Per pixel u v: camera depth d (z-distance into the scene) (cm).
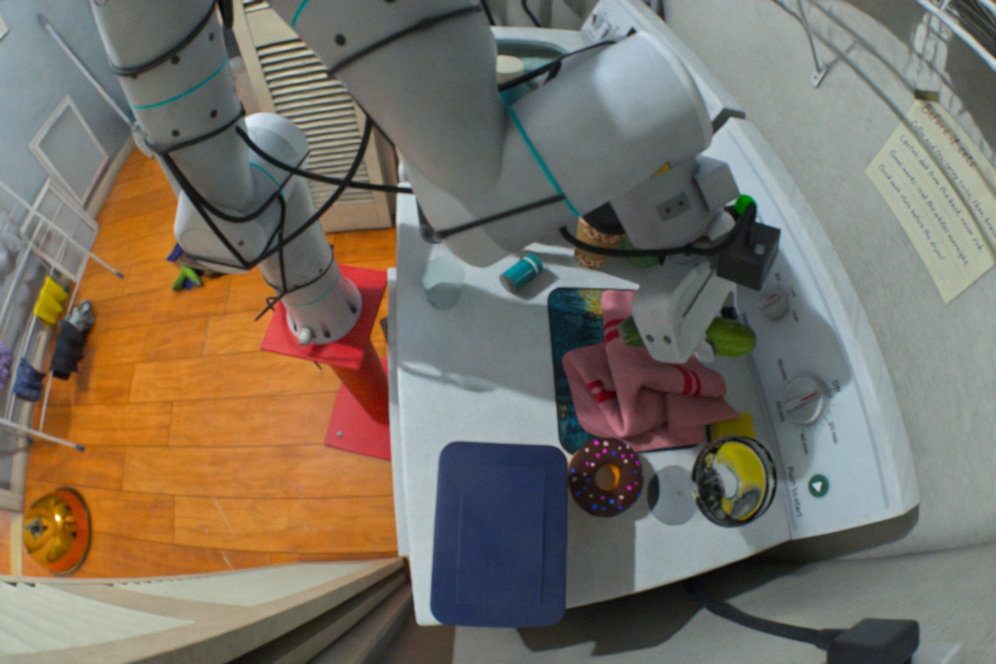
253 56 93.2
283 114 116.0
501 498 38.5
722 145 62.0
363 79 21.3
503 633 68.4
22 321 122.4
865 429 38.7
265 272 57.9
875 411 37.6
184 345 149.2
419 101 21.9
